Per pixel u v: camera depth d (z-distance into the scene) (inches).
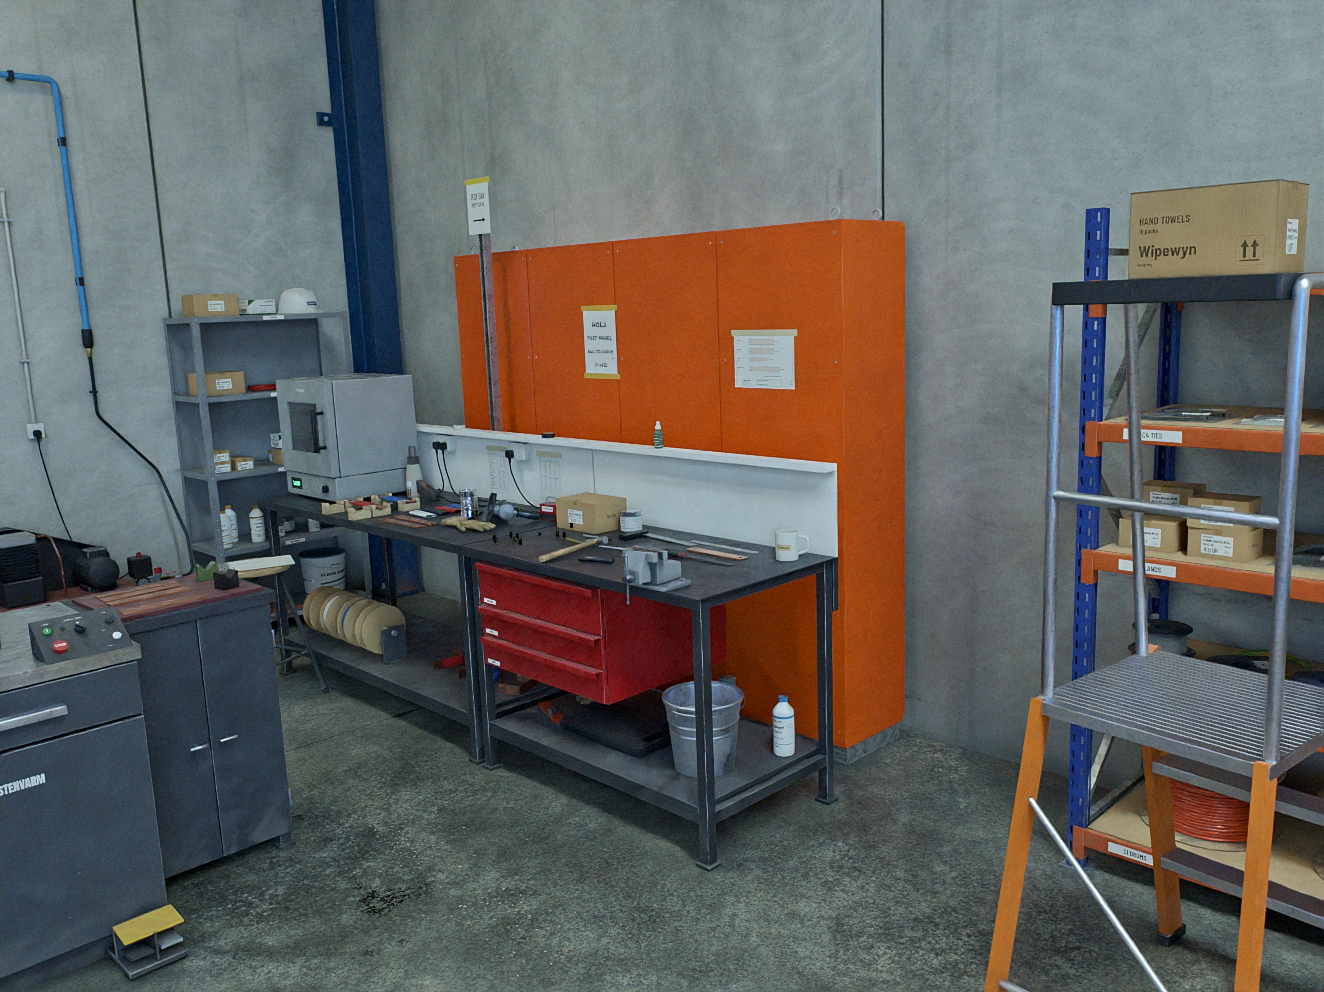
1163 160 138.18
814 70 173.05
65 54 221.06
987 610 165.58
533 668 158.48
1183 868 112.30
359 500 198.96
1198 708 91.41
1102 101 142.41
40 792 115.20
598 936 124.45
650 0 195.34
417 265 260.24
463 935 125.65
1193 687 96.31
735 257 166.66
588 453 182.64
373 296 261.31
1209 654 137.69
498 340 212.03
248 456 255.67
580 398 197.31
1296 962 115.00
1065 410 152.19
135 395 236.95
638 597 150.33
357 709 198.47
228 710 139.79
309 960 121.91
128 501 238.11
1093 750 156.81
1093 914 125.16
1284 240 114.78
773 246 161.19
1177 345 139.33
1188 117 135.37
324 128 260.95
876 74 165.32
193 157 240.51
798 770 149.43
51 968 119.95
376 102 256.89
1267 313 132.39
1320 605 133.06
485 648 166.58
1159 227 120.30
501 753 176.51
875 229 157.87
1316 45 124.69
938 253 162.45
